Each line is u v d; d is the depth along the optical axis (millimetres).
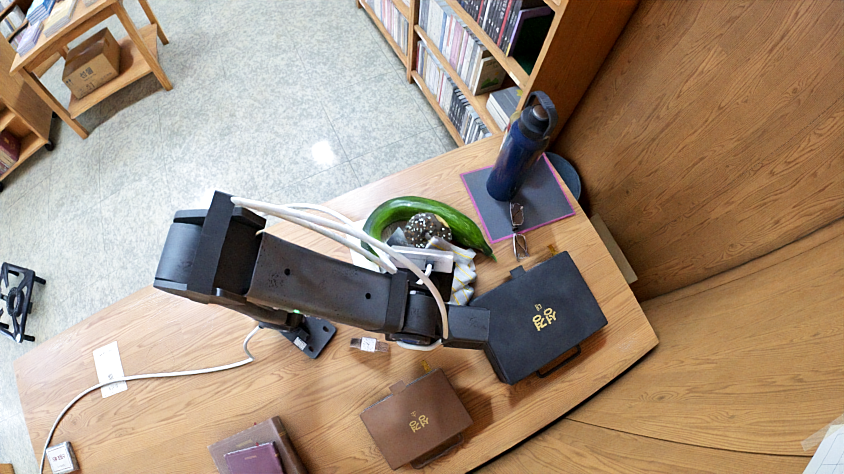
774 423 239
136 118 1728
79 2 1116
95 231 1480
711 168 844
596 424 545
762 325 448
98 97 1541
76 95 1498
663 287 1208
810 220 593
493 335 635
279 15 2056
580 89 1140
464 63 1327
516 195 800
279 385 634
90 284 1386
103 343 619
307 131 1742
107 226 1495
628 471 353
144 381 605
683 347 620
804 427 196
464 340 469
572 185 1407
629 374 681
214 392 617
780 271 576
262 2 2107
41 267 1378
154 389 603
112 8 1173
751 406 296
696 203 941
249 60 1901
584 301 666
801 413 215
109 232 1486
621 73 1002
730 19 593
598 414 581
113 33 2008
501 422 638
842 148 452
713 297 775
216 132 1715
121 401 583
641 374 637
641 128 1031
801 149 562
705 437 312
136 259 1454
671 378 527
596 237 783
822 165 519
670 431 377
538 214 788
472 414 641
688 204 972
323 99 1817
